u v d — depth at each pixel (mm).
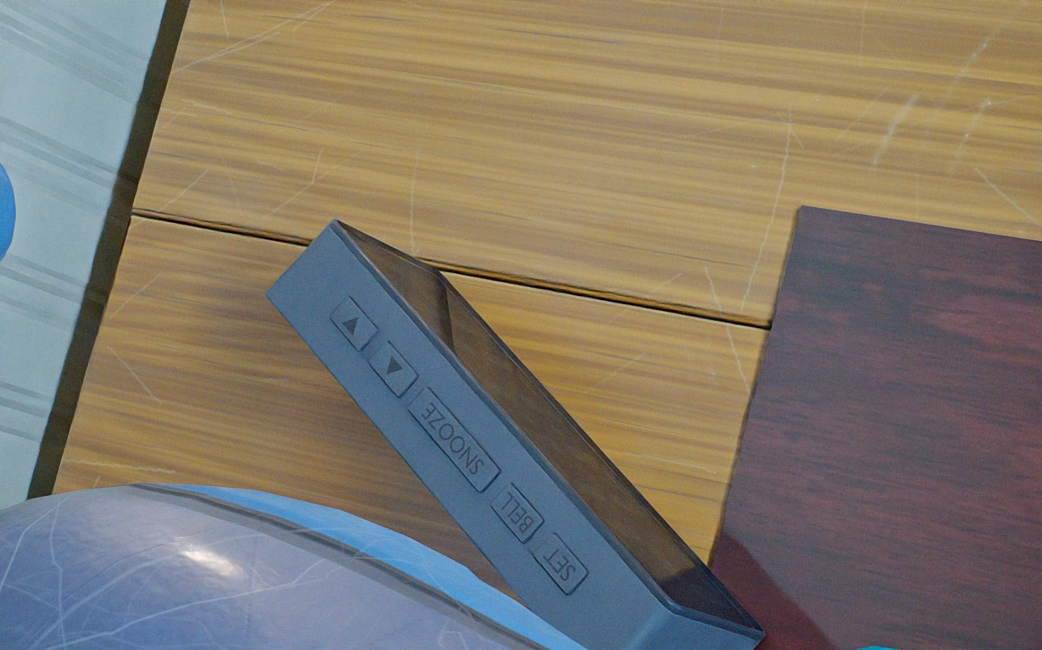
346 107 772
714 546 678
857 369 668
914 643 643
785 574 664
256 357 767
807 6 703
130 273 798
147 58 846
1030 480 638
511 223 733
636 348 704
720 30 714
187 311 784
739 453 681
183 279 787
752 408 680
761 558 668
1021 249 653
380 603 82
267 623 80
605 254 716
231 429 765
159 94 854
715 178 704
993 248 657
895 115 682
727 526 675
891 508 654
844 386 668
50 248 819
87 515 86
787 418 674
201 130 797
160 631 80
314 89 779
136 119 846
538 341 720
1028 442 640
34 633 81
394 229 753
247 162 786
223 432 766
